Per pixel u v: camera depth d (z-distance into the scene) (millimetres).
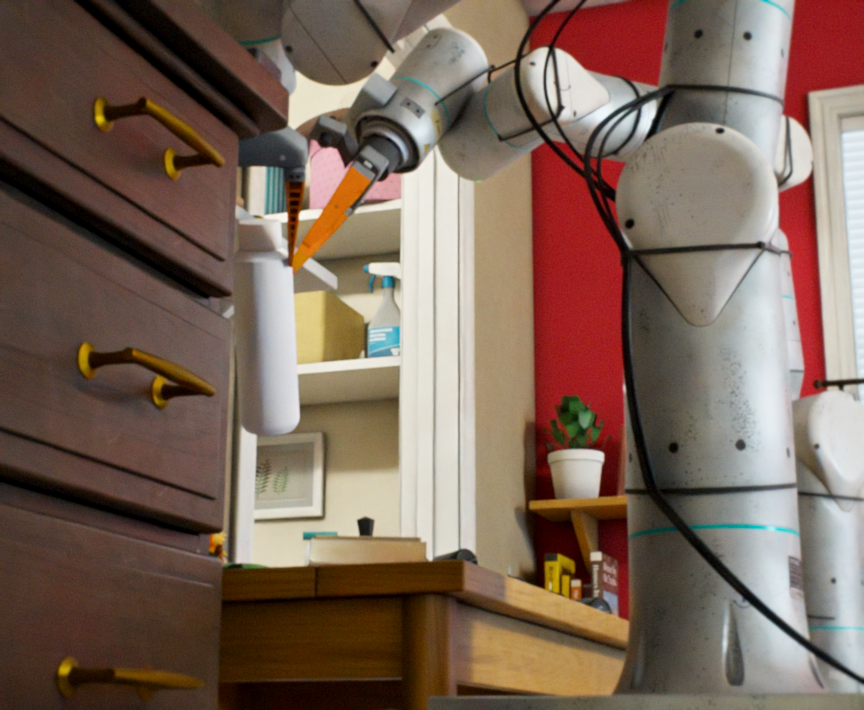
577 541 3556
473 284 3235
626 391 1106
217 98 1159
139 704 985
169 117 1006
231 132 1192
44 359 916
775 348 1123
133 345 1017
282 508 3817
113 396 987
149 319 1040
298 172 1624
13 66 912
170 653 1028
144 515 1037
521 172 3740
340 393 3750
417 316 3193
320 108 4084
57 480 926
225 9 1483
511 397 3491
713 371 1100
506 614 1305
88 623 937
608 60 3831
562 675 1469
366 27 1371
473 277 3239
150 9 1042
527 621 1371
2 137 901
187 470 1072
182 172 1103
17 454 888
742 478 1080
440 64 1920
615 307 3665
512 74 1863
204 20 1103
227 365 1152
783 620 1012
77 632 925
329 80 1401
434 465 3099
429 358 3152
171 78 1116
